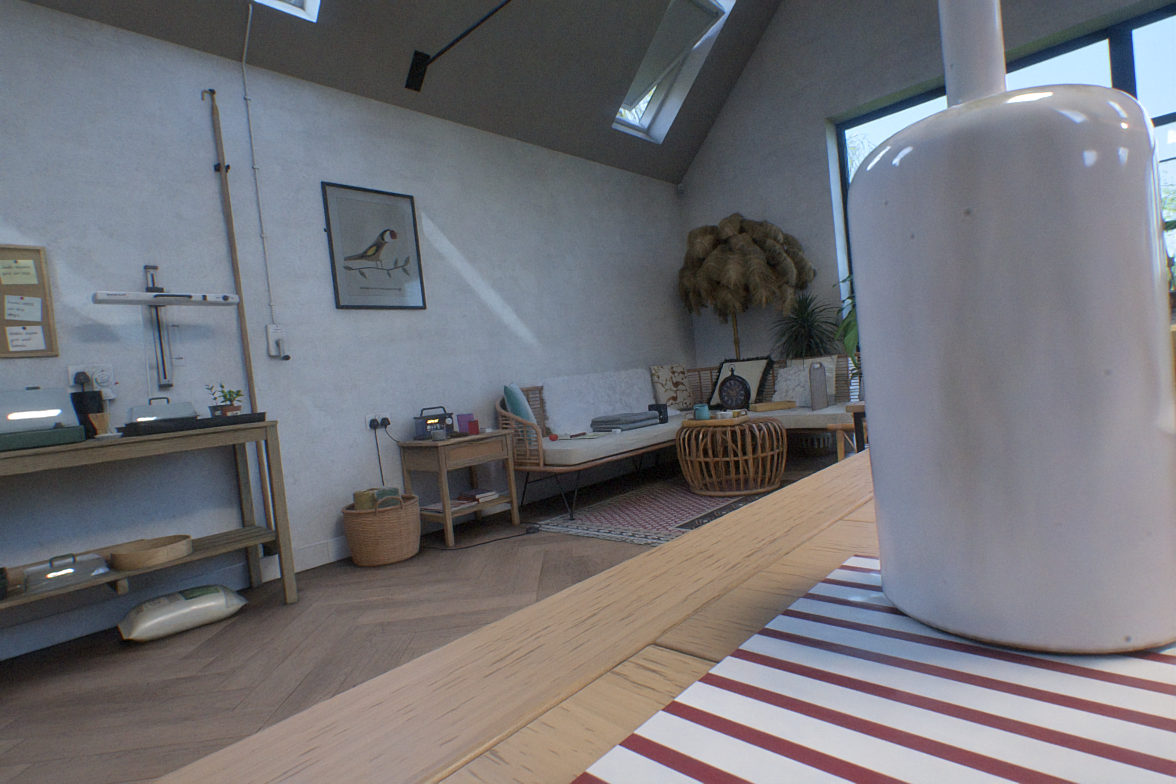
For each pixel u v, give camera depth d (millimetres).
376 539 3036
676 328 5736
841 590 243
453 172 3969
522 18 3798
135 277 2688
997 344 177
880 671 179
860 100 4719
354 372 3400
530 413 3895
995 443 180
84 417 2421
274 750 174
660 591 266
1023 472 177
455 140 3996
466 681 203
